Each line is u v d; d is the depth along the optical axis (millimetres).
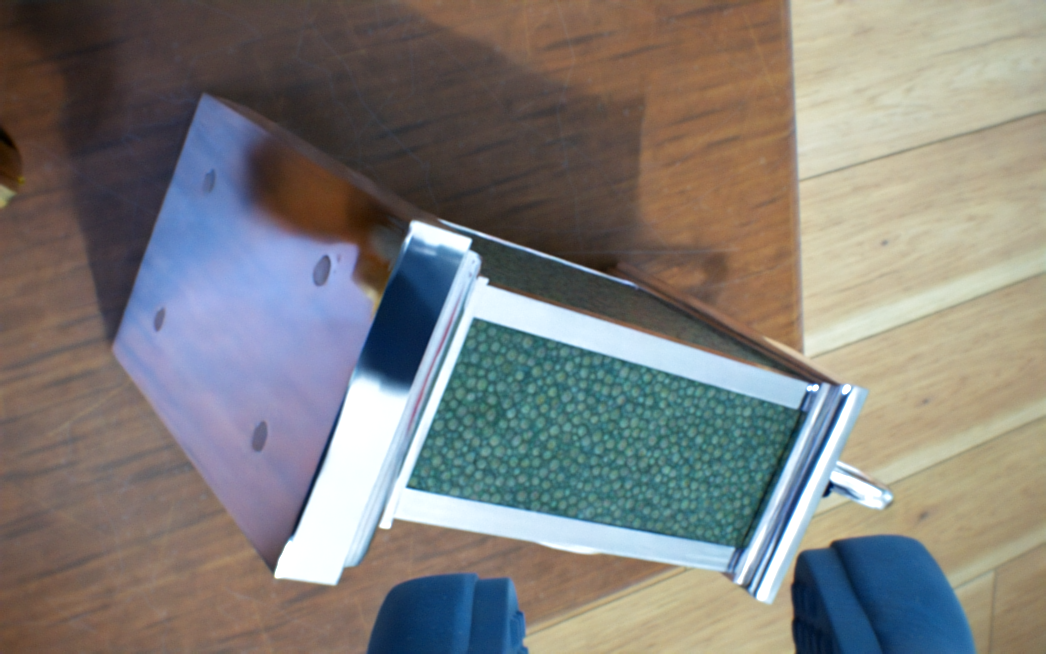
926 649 111
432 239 148
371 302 149
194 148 203
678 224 257
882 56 1322
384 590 253
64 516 219
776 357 210
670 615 1439
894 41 1323
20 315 204
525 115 234
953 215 1440
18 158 166
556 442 181
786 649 1545
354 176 168
